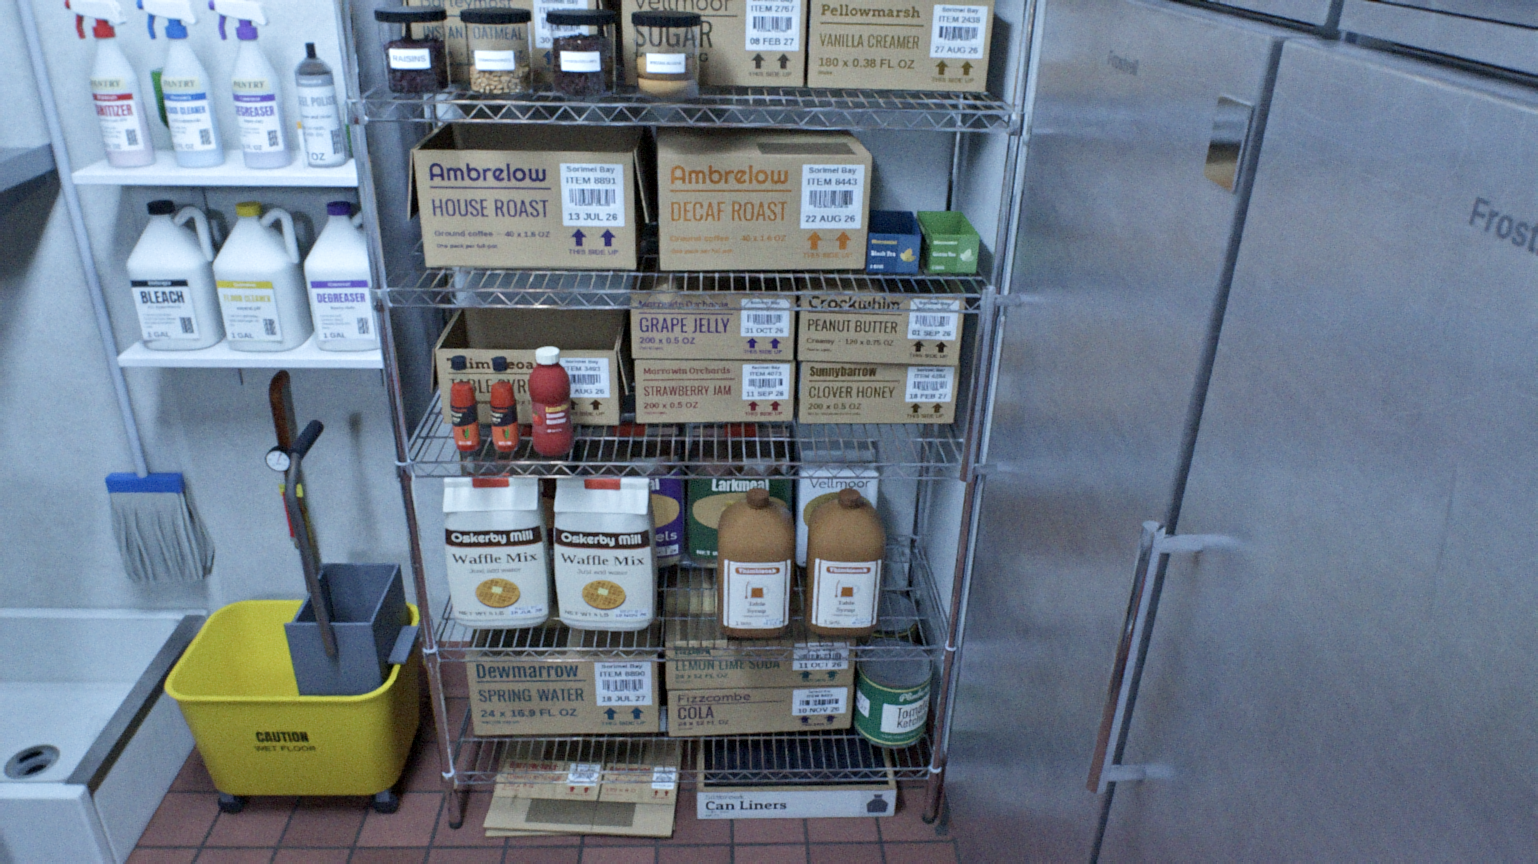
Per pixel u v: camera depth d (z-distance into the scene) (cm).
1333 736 82.2
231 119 204.8
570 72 164.4
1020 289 168.4
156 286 199.9
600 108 207.1
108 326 217.0
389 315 177.4
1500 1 71.8
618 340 203.3
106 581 250.0
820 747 241.1
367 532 247.0
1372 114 77.5
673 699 229.3
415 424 209.2
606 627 214.3
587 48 162.9
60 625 249.5
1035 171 160.5
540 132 202.2
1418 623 72.3
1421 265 72.1
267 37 198.5
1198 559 105.9
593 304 224.8
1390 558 75.4
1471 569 67.1
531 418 203.7
